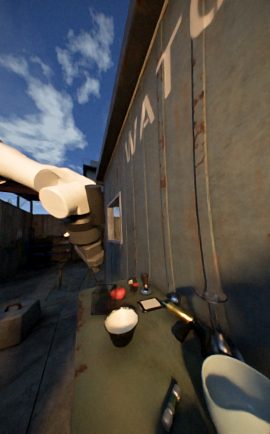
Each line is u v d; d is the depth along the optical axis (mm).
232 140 362
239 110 353
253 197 317
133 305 528
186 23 535
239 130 349
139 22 696
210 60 436
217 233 386
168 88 614
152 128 731
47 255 5709
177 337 351
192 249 466
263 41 326
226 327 371
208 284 409
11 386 1284
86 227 302
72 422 237
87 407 251
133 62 820
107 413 242
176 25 585
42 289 3295
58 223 6494
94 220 295
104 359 326
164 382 278
